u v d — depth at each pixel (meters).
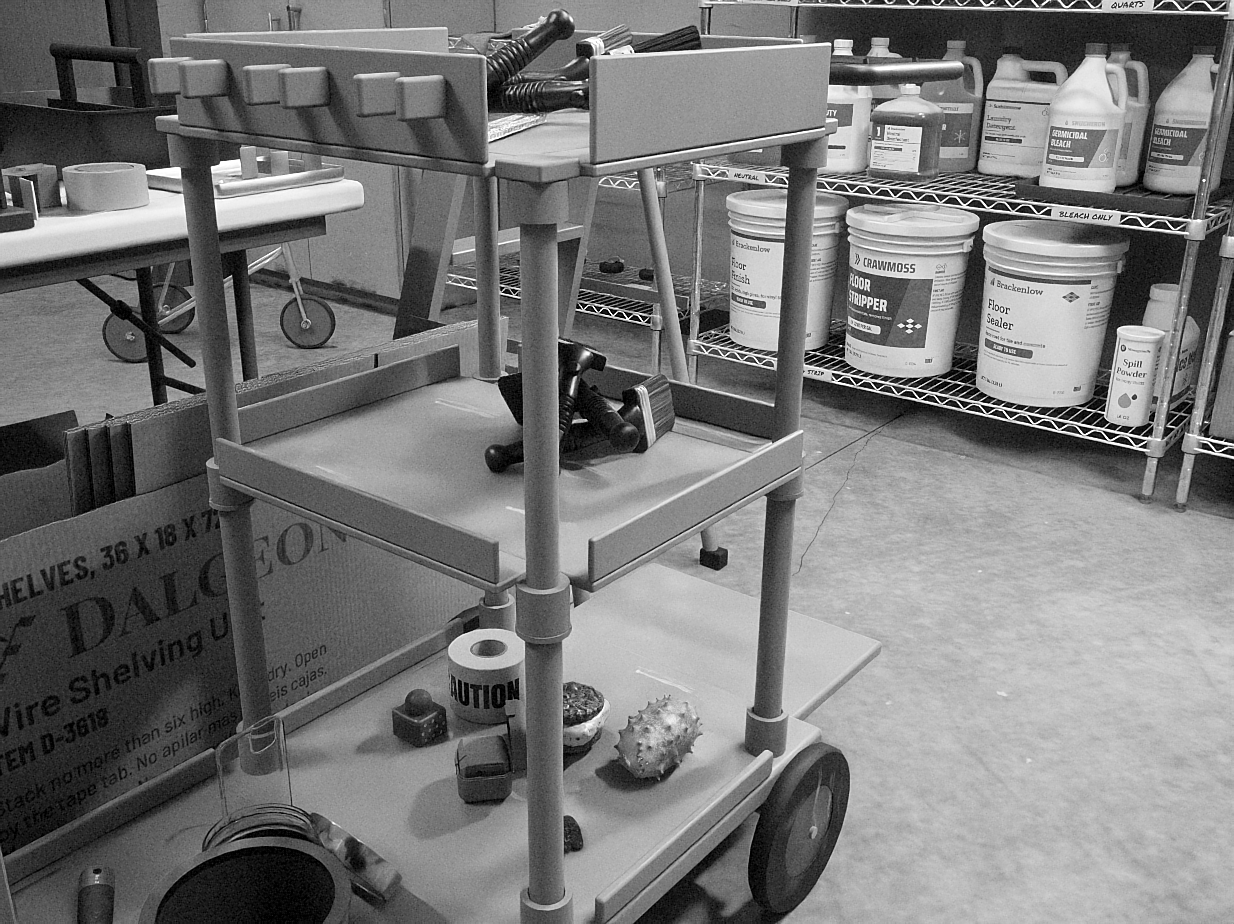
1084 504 2.597
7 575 1.280
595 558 1.000
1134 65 2.645
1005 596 2.200
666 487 1.202
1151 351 2.555
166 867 1.225
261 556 1.542
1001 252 2.677
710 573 2.273
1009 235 2.700
